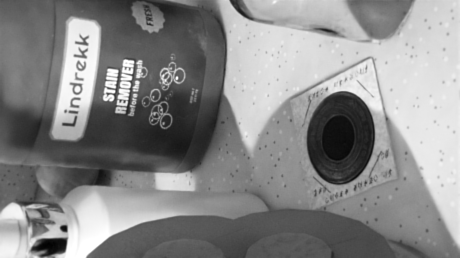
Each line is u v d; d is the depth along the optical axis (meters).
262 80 0.449
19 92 0.403
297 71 0.431
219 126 0.471
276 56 0.443
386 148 0.384
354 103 0.399
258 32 0.454
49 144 0.419
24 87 0.403
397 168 0.382
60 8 0.411
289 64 0.436
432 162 0.369
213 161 0.473
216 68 0.463
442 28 0.370
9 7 0.400
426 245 0.368
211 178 0.473
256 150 0.448
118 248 0.099
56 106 0.413
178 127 0.455
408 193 0.376
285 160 0.433
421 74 0.376
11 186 0.595
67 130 0.420
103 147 0.436
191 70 0.454
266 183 0.441
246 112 0.456
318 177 0.412
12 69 0.400
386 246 0.096
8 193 0.595
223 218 0.103
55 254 0.371
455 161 0.360
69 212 0.381
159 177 0.507
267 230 0.100
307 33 0.428
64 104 0.415
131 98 0.436
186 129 0.459
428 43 0.375
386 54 0.391
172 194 0.412
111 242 0.100
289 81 0.435
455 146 0.361
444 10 0.370
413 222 0.373
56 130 0.417
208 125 0.466
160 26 0.444
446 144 0.364
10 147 0.411
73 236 0.376
